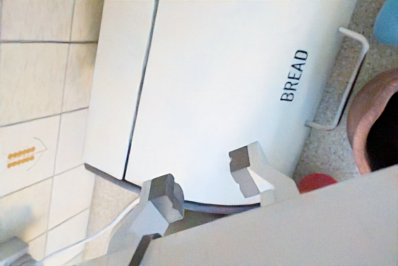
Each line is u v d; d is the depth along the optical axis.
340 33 0.424
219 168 0.422
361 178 0.113
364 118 0.315
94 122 0.440
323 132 0.505
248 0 0.357
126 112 0.416
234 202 0.447
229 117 0.399
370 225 0.100
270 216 0.117
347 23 0.448
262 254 0.108
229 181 0.432
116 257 0.135
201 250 0.119
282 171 0.475
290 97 0.417
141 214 0.162
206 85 0.385
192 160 0.415
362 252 0.095
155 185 0.173
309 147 0.518
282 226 0.112
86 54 0.564
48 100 0.527
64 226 0.674
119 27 0.396
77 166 0.647
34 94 0.500
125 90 0.410
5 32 0.428
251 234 0.115
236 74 0.382
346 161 0.500
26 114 0.500
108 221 0.720
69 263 0.735
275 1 0.361
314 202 0.113
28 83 0.484
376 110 0.308
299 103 0.432
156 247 0.130
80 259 0.768
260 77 0.389
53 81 0.522
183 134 0.405
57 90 0.536
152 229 0.167
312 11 0.379
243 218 0.122
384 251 0.093
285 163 0.472
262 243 0.111
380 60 0.457
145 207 0.164
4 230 0.542
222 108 0.395
